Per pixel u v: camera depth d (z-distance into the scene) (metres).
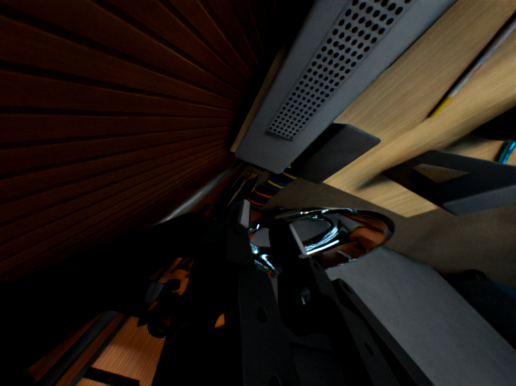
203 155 0.213
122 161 0.090
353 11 0.078
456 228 1.371
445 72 0.188
